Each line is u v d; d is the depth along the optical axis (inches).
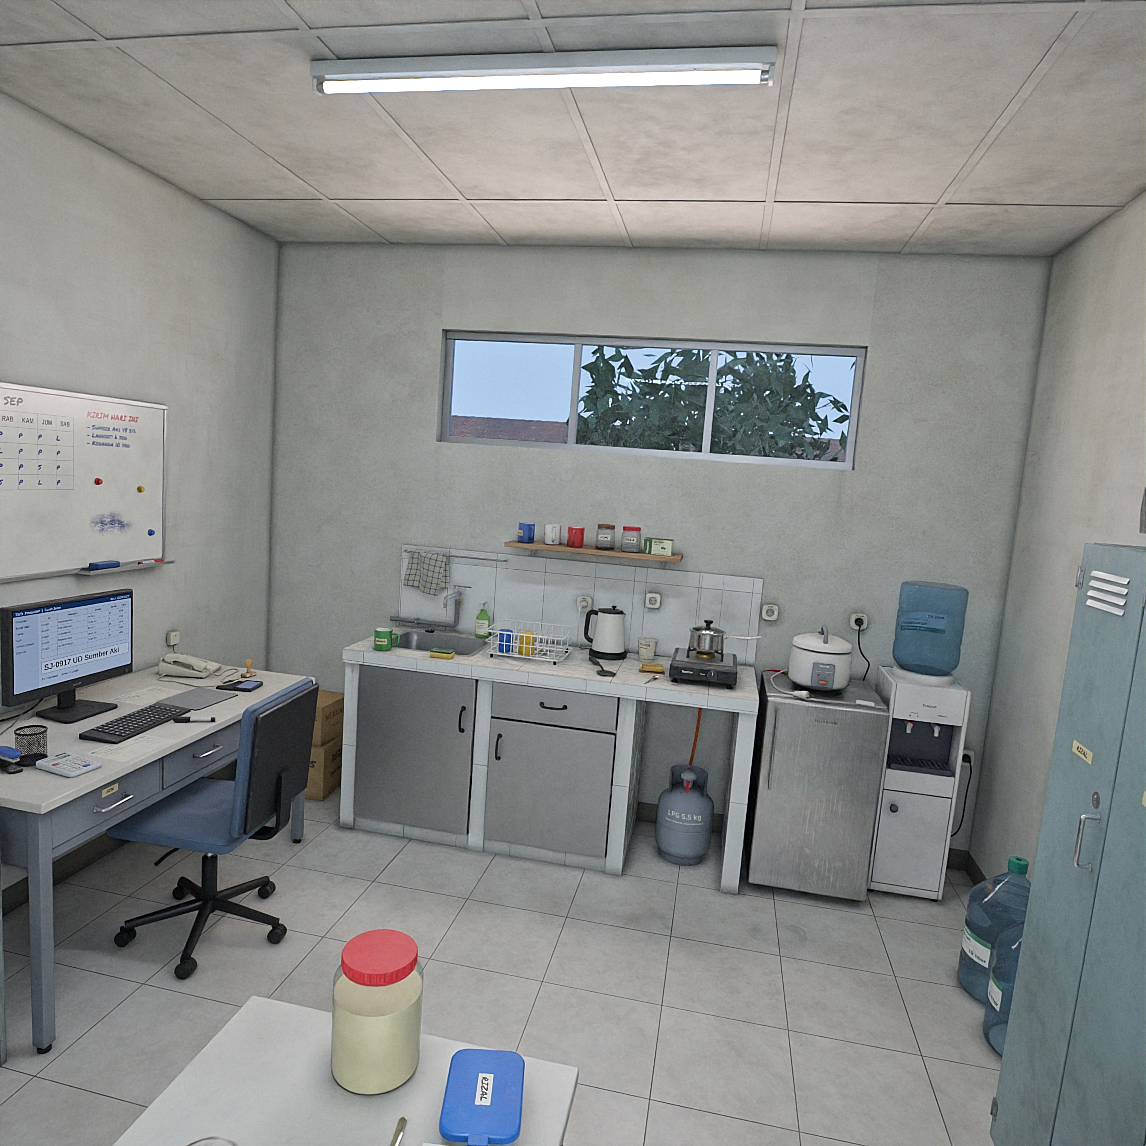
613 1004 98.24
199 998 93.52
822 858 124.98
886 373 134.84
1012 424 131.70
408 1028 47.03
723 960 109.10
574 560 149.34
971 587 135.71
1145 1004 54.25
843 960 111.05
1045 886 71.70
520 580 151.57
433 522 154.21
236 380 145.69
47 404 105.18
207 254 134.33
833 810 123.84
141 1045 85.34
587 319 144.08
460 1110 43.23
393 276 150.59
